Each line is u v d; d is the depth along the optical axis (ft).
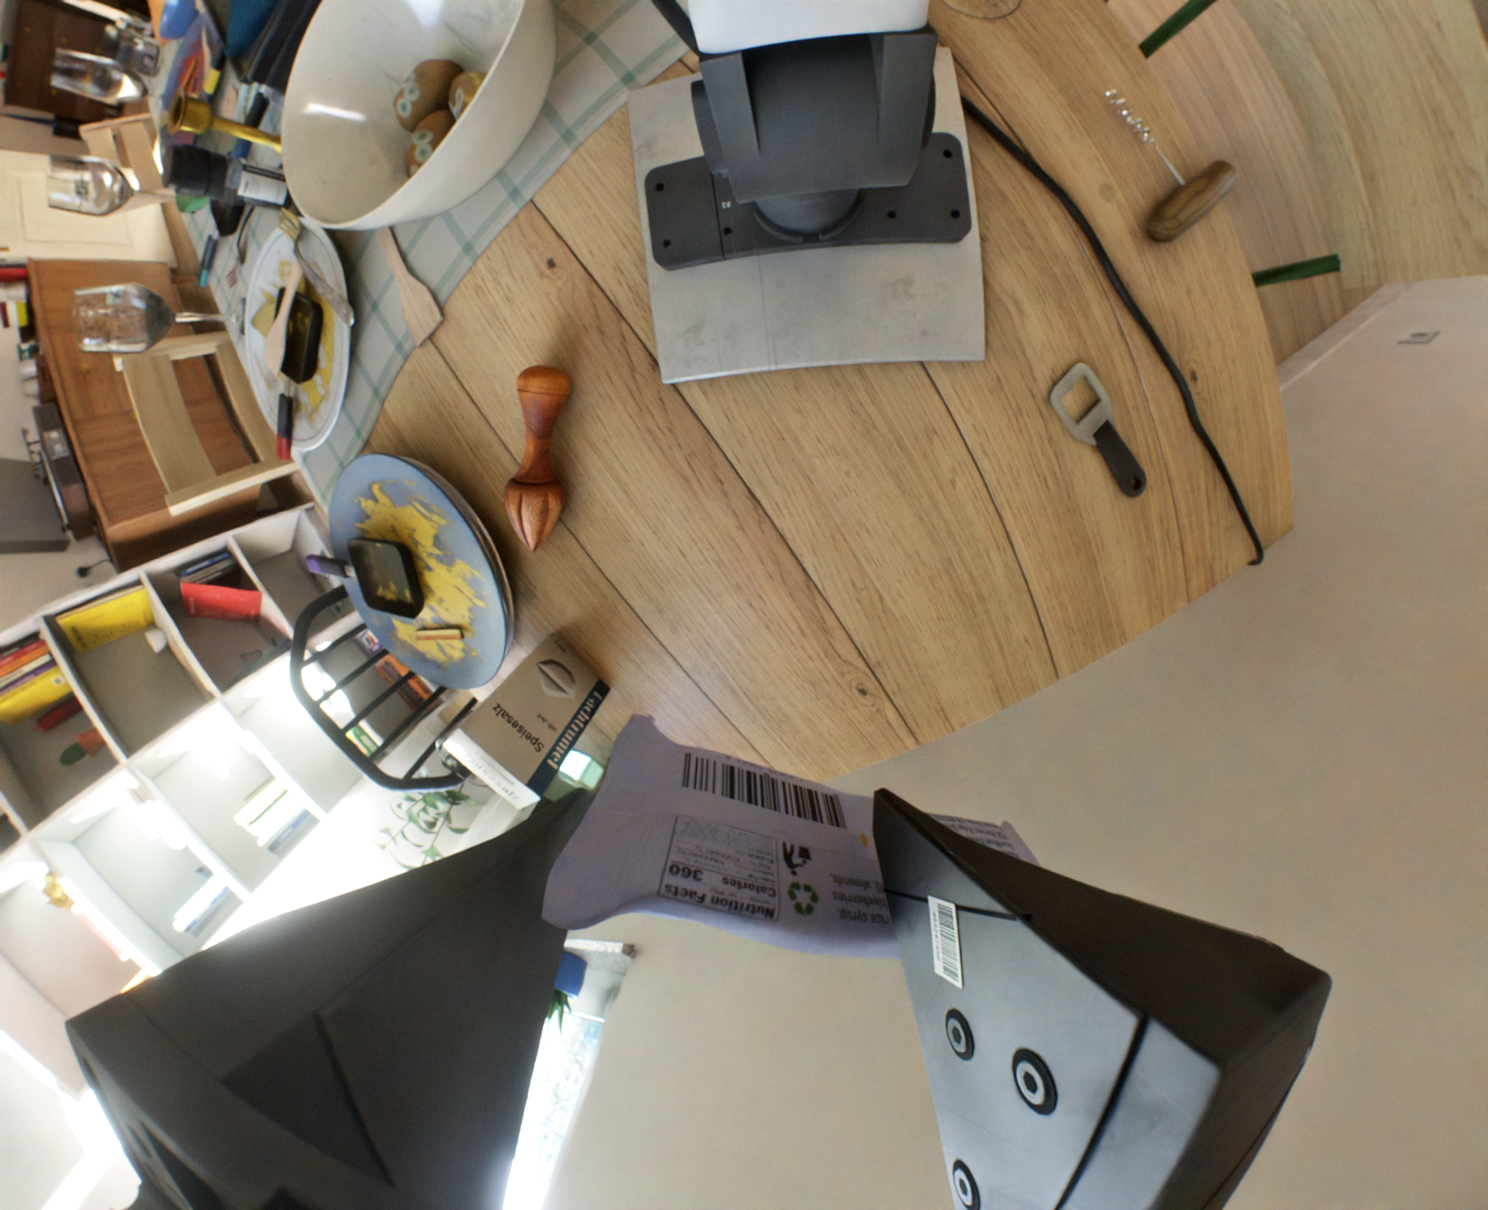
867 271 0.674
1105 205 0.520
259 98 0.439
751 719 1.233
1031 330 0.680
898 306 0.691
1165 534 0.769
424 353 0.927
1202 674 1.262
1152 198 0.477
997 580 0.916
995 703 1.060
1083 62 0.382
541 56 0.415
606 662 1.243
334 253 0.752
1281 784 0.714
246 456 3.633
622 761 0.300
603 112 0.617
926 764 2.083
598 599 1.148
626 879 0.204
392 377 0.967
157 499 2.434
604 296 0.810
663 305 0.767
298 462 1.161
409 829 4.552
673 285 0.747
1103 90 0.400
